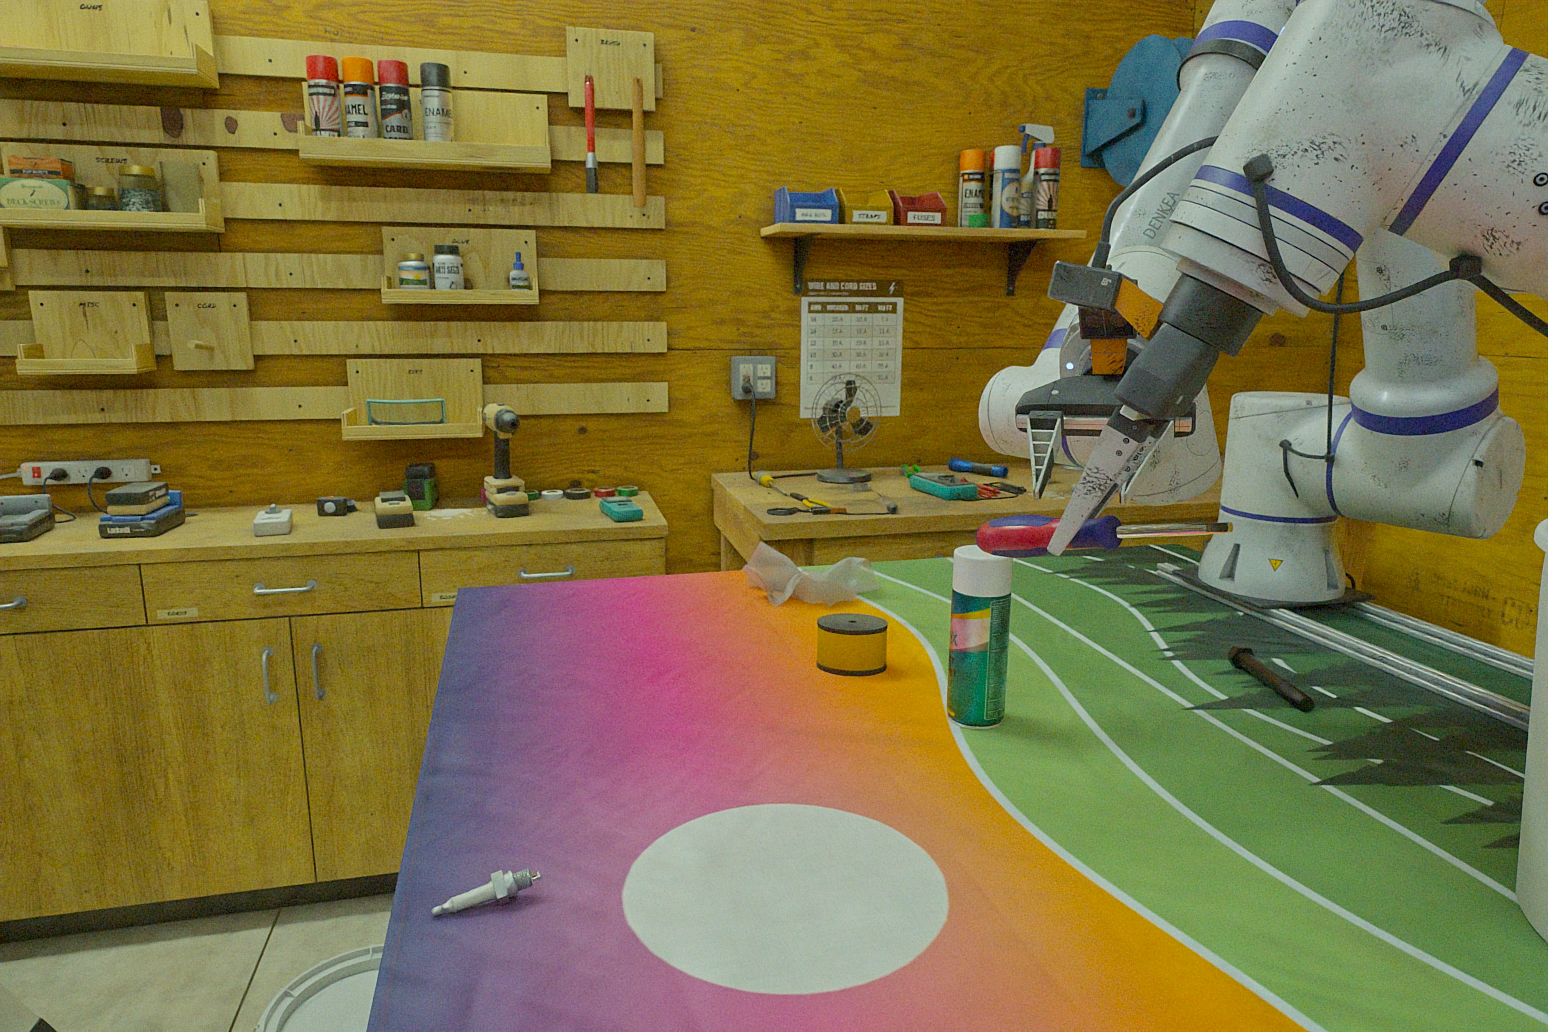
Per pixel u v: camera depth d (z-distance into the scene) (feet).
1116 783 3.015
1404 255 3.709
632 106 7.587
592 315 7.958
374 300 7.550
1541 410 7.746
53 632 6.303
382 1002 2.056
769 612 4.673
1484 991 2.109
